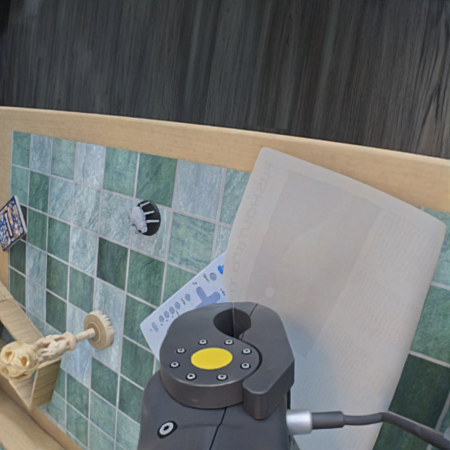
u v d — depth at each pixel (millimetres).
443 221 246
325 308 288
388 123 1062
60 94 1911
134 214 382
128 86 1627
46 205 506
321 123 1174
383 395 247
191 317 210
